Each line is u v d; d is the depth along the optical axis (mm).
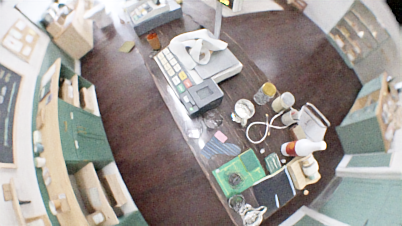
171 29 854
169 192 1501
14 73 487
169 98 733
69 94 1211
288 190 576
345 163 1218
